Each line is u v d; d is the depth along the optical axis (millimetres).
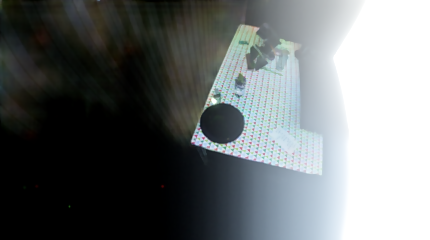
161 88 594
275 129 897
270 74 1103
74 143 252
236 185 1422
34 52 105
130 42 349
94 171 325
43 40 115
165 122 711
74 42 189
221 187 1411
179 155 1031
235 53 1200
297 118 937
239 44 1262
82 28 193
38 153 152
